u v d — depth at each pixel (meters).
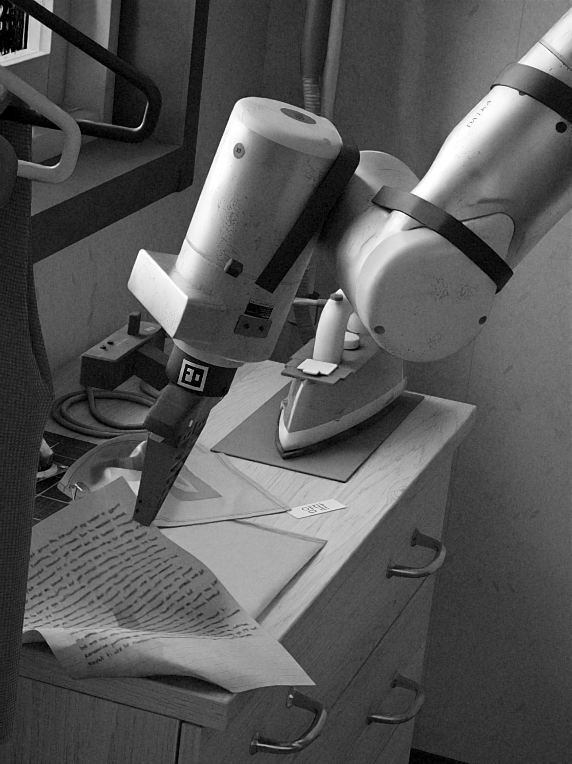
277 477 2.009
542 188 1.420
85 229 2.245
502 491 2.789
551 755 2.882
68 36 1.225
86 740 1.618
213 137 2.597
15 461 1.340
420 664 2.384
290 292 1.547
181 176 2.493
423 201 1.430
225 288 1.522
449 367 2.762
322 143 1.489
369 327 1.435
